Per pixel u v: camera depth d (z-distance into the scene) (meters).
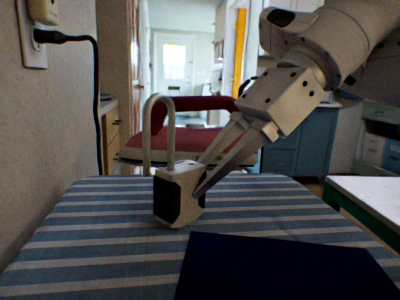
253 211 0.351
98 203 0.354
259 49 2.754
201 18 5.492
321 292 0.216
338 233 0.309
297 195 0.408
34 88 0.372
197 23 6.003
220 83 4.374
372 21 0.295
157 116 0.533
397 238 0.467
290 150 2.713
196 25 6.232
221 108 0.557
